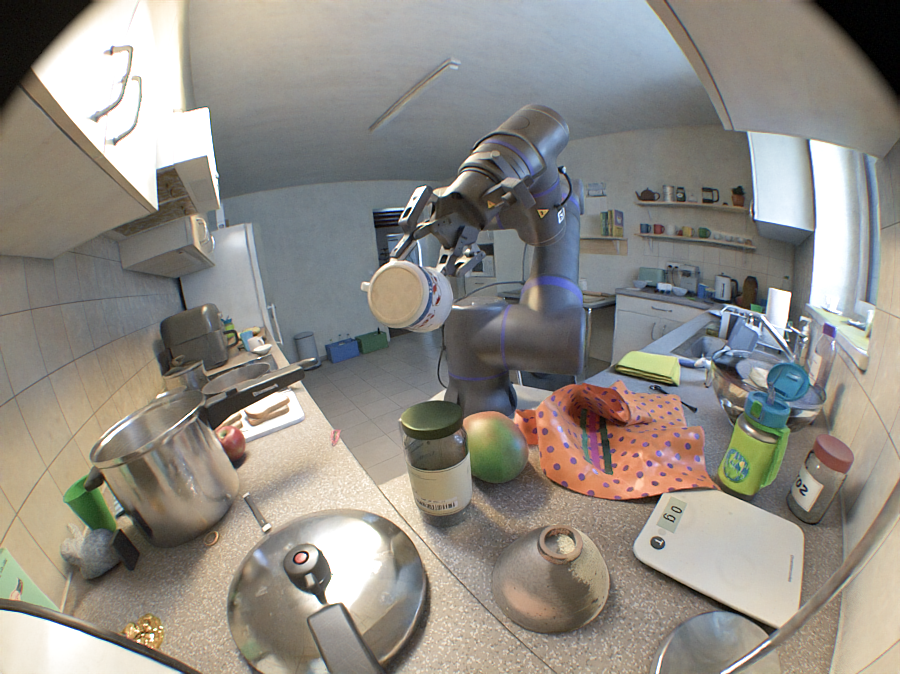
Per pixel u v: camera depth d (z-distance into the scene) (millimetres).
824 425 389
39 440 227
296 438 582
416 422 319
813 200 593
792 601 150
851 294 561
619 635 211
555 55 999
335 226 3660
